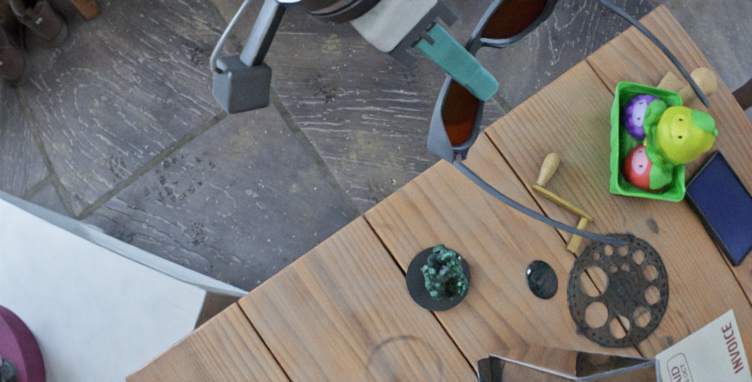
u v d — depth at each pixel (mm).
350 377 537
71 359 599
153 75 1398
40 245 625
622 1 1446
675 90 578
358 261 559
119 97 1387
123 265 621
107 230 1319
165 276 619
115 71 1402
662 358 536
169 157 1357
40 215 961
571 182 574
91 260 622
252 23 1424
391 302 551
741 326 542
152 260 1100
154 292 616
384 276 556
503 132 584
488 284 554
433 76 1395
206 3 1441
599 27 1428
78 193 1338
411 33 290
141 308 612
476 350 541
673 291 551
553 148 581
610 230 564
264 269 1303
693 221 566
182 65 1403
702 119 472
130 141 1364
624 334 543
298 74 1396
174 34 1421
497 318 547
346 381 536
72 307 611
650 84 597
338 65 1401
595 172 576
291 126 1373
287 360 539
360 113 1376
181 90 1390
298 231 1320
